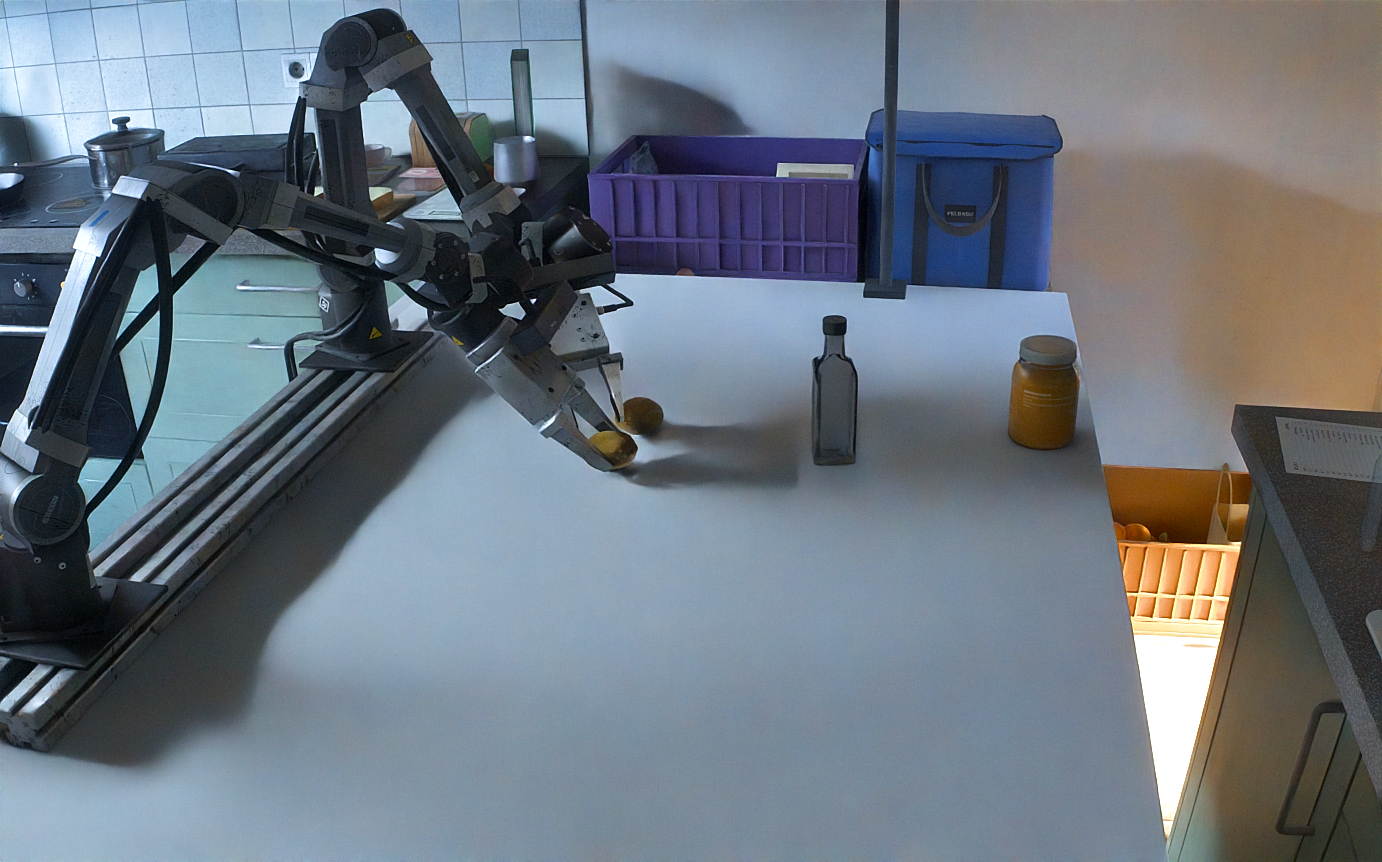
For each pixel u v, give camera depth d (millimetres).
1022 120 2217
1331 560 1093
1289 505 1191
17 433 923
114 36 2703
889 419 1423
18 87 2805
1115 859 784
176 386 2413
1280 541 1189
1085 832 810
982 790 856
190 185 948
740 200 2229
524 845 819
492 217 1404
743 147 2520
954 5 2372
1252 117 2355
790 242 2242
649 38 2512
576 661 1014
